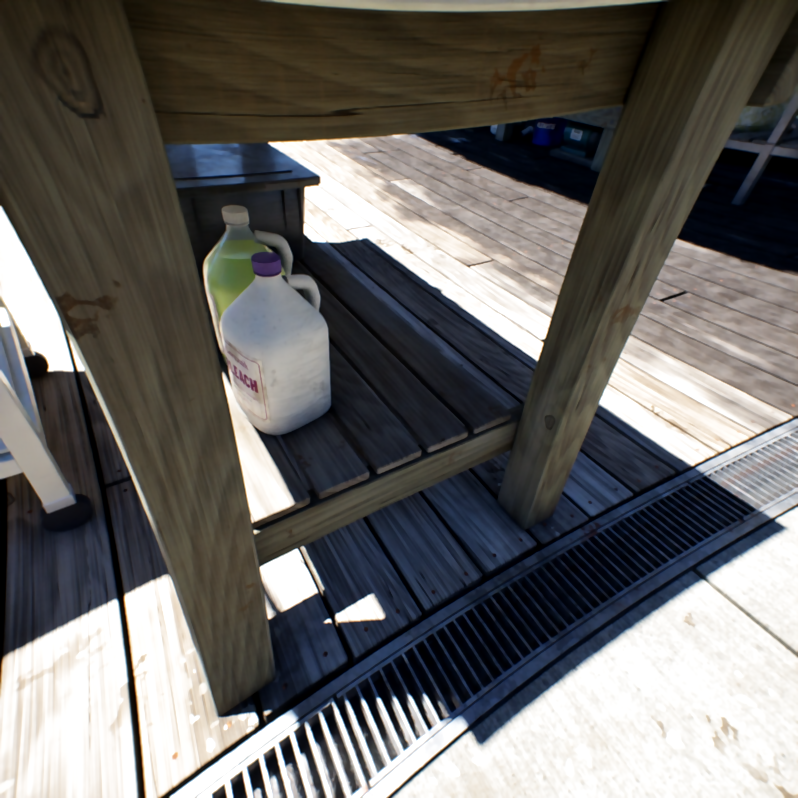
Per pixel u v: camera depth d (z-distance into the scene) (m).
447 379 0.993
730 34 0.525
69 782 0.716
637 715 0.800
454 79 0.486
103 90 0.291
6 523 1.032
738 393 1.453
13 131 0.284
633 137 0.613
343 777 0.719
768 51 0.565
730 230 2.456
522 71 0.521
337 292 1.266
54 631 0.852
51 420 1.219
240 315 0.740
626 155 0.624
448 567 0.954
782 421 1.369
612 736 0.777
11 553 0.955
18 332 1.256
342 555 0.961
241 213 0.848
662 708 0.812
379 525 1.018
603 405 1.377
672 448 1.259
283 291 0.737
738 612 0.942
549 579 0.963
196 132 0.399
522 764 0.741
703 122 0.575
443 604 0.918
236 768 0.723
